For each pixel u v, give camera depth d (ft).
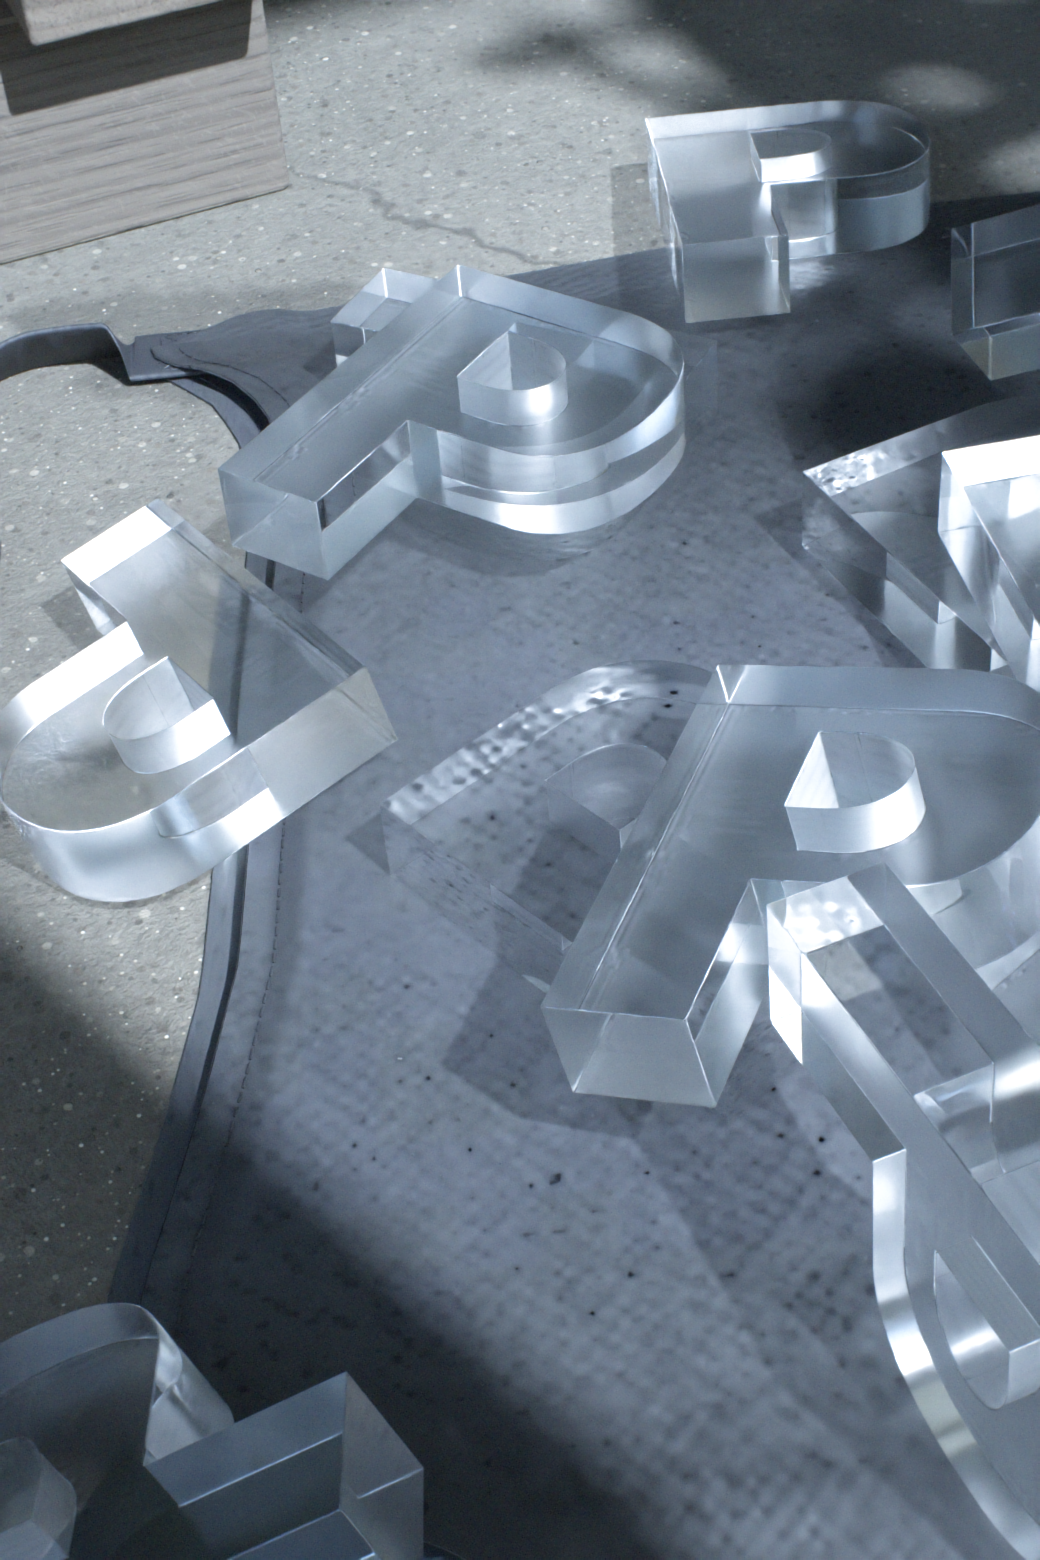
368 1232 1.727
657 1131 1.773
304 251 2.755
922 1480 1.557
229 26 2.705
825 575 2.223
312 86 3.041
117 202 2.784
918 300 2.540
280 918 1.953
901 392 2.418
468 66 3.049
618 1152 1.763
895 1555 1.531
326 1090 1.824
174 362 2.573
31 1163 1.830
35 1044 1.916
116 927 2.003
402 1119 1.800
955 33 3.015
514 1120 1.791
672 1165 1.749
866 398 2.414
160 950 1.980
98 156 2.741
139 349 2.605
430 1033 1.857
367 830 2.017
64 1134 1.848
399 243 2.753
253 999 1.894
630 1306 1.666
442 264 2.714
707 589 2.221
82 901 2.027
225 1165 1.779
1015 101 2.884
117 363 2.616
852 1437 1.583
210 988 1.939
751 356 2.483
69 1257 1.764
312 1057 1.849
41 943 1.996
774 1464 1.572
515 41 3.089
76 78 2.676
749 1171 1.740
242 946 1.934
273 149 2.816
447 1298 1.682
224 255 2.762
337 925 1.943
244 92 2.760
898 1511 1.546
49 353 2.591
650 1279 1.681
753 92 2.947
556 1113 1.793
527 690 2.136
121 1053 1.903
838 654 2.140
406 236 2.763
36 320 2.691
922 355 2.463
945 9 3.063
